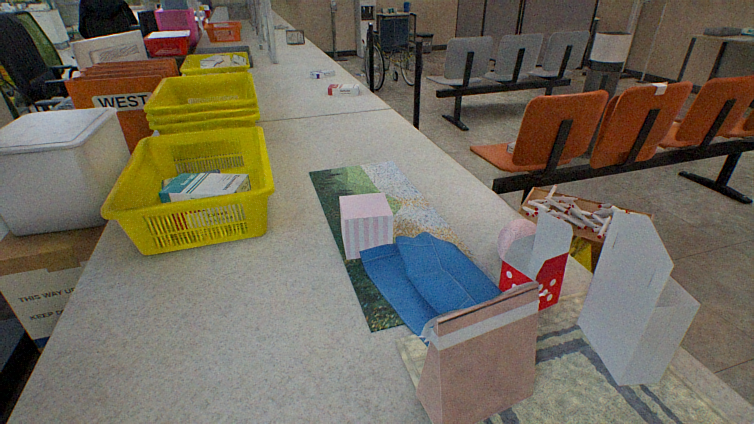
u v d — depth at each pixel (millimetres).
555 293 485
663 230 2445
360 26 7309
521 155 2032
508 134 3929
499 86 4110
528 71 4034
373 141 998
